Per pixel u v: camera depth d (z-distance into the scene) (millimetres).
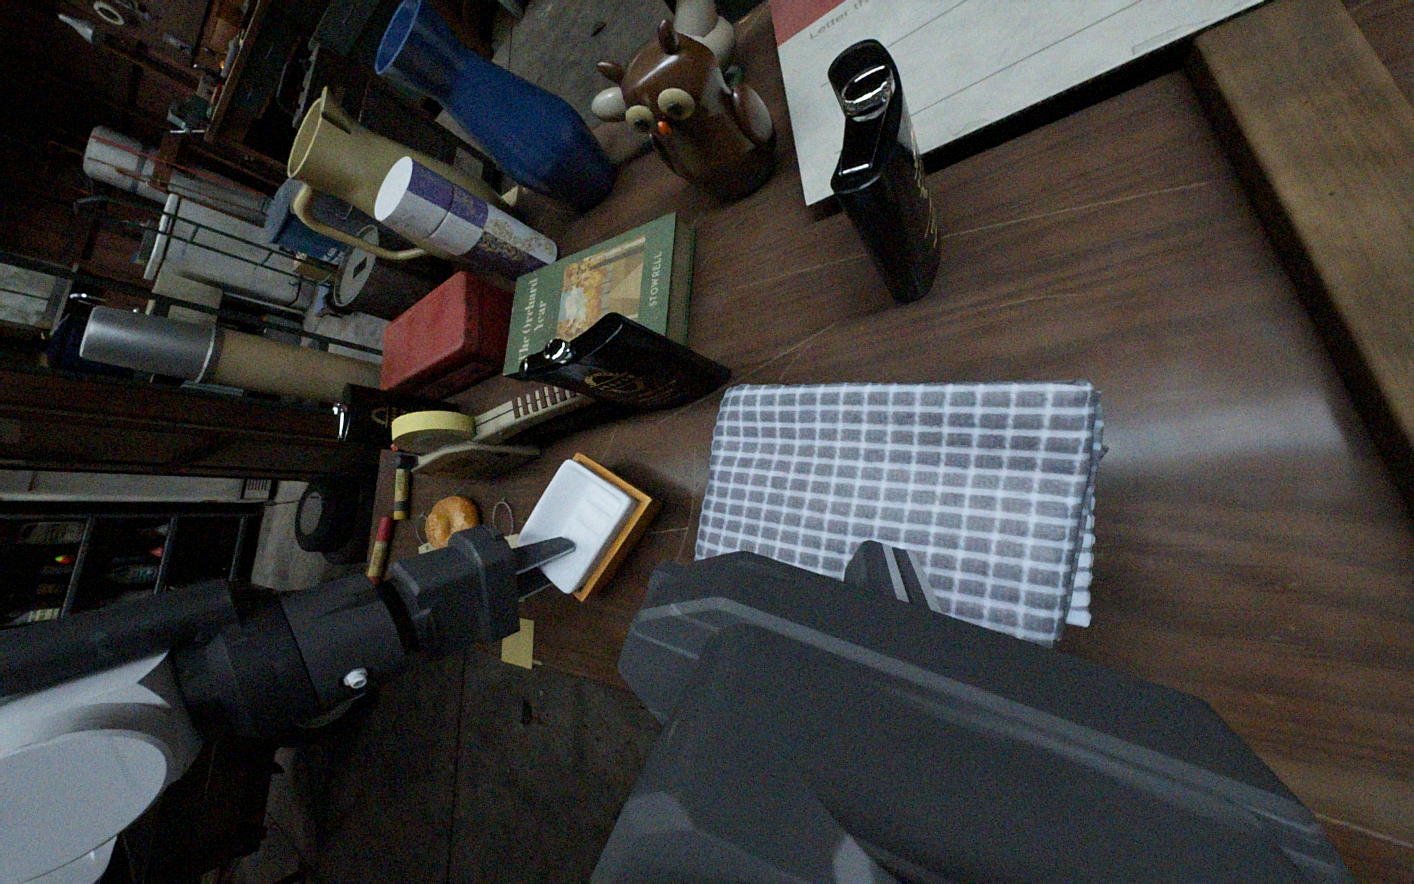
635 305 377
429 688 1821
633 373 292
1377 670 159
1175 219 211
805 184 308
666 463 365
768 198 352
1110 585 202
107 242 3608
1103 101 236
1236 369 192
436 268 645
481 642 334
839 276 306
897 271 239
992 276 252
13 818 154
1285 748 167
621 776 1206
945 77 264
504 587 313
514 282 559
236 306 4107
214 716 210
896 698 72
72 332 1237
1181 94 218
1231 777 66
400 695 1943
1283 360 184
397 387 555
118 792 171
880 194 183
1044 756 66
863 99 172
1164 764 68
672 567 111
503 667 1573
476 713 1615
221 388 3552
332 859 2034
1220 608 182
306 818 2261
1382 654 159
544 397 368
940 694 75
